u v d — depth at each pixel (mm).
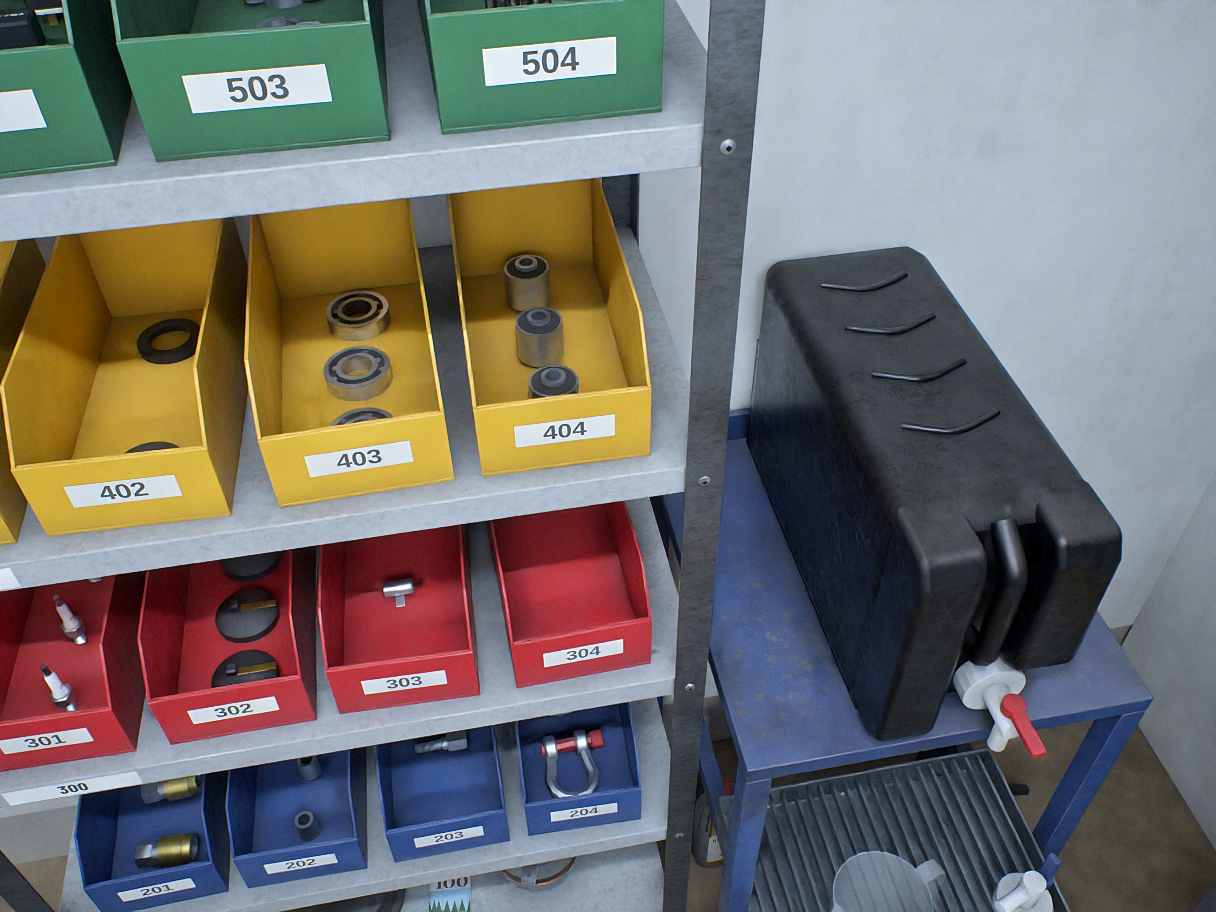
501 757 1479
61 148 670
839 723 1162
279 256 1080
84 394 998
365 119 691
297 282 1105
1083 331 1494
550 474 936
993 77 1194
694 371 860
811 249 1309
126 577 1145
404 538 1307
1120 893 1859
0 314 920
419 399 1002
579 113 717
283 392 1012
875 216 1294
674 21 835
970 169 1272
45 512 871
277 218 1052
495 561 1197
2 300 928
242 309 1035
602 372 1027
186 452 850
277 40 648
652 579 1262
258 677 1144
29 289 993
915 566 948
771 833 1497
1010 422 1057
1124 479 1744
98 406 1000
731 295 815
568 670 1153
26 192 664
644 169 731
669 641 1199
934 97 1197
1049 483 999
